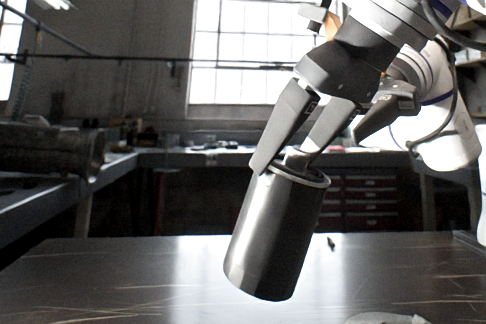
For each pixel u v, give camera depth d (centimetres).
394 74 63.0
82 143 201.4
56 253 103.9
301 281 88.1
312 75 38.3
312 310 74.6
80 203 246.9
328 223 372.8
